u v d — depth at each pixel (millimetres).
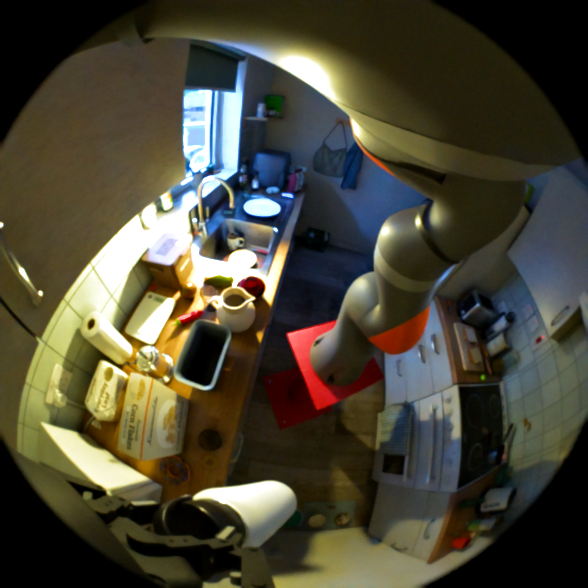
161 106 224
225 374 639
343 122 1515
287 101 1437
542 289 411
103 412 356
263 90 1202
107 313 549
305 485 989
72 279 186
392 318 369
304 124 1619
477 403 637
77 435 260
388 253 288
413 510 471
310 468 1085
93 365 470
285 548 460
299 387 1091
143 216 773
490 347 839
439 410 754
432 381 928
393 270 292
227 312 647
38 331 116
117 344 508
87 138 119
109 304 556
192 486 366
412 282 281
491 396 657
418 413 908
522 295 701
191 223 1056
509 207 103
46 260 126
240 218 1240
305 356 767
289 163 1463
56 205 120
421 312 346
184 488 353
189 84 523
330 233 2624
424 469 615
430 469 546
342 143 1709
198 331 603
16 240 62
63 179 114
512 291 802
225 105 1021
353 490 964
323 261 2487
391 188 1959
